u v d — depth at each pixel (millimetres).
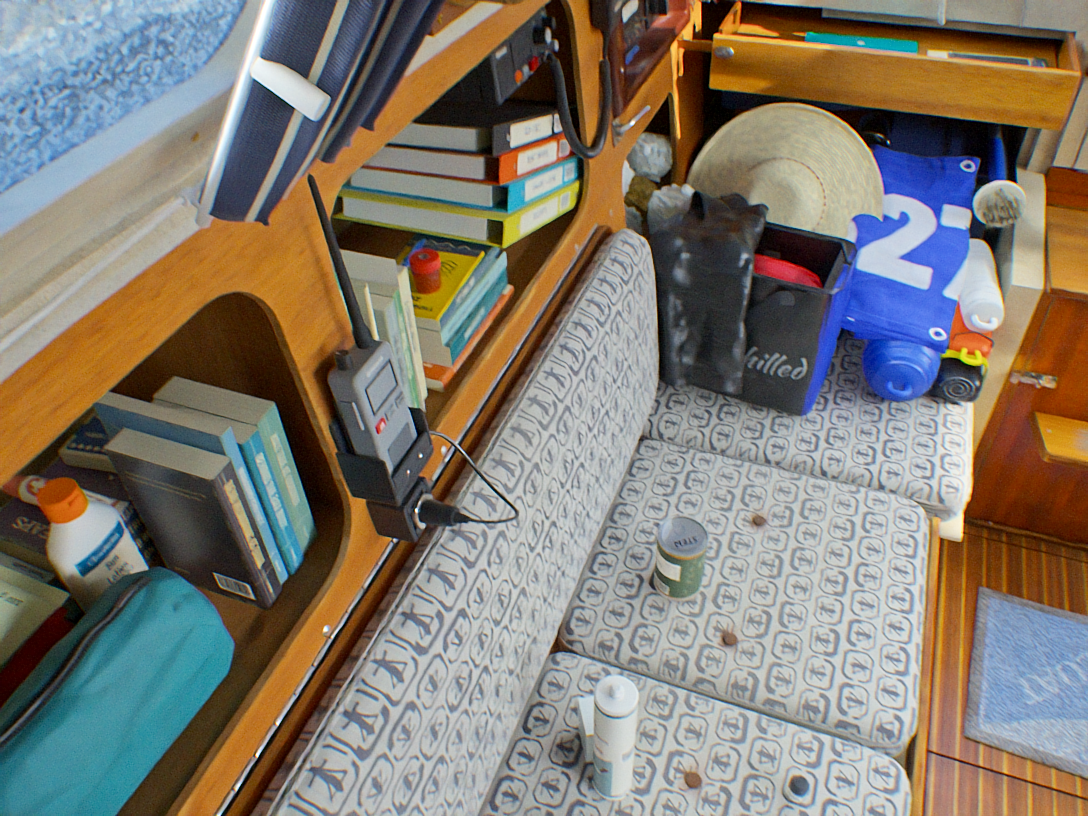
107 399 723
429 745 834
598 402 1190
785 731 1132
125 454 705
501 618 955
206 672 716
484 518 919
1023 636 1696
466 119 1089
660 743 1124
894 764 1096
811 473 1501
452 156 1088
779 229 1520
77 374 513
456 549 880
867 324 1521
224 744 688
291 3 371
